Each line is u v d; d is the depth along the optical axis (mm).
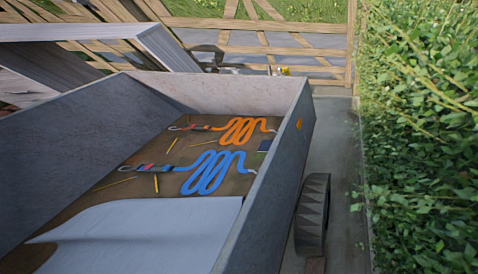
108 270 415
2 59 799
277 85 707
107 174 616
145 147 719
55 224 490
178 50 1170
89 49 1355
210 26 1275
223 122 862
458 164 260
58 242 428
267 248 355
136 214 453
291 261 734
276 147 386
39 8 1087
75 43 1301
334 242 793
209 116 894
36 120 469
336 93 1862
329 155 1191
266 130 823
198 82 696
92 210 459
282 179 429
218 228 468
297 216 504
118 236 415
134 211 459
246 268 275
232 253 237
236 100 798
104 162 607
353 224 858
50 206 497
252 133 809
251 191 304
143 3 1136
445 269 240
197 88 728
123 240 429
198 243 453
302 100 605
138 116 702
